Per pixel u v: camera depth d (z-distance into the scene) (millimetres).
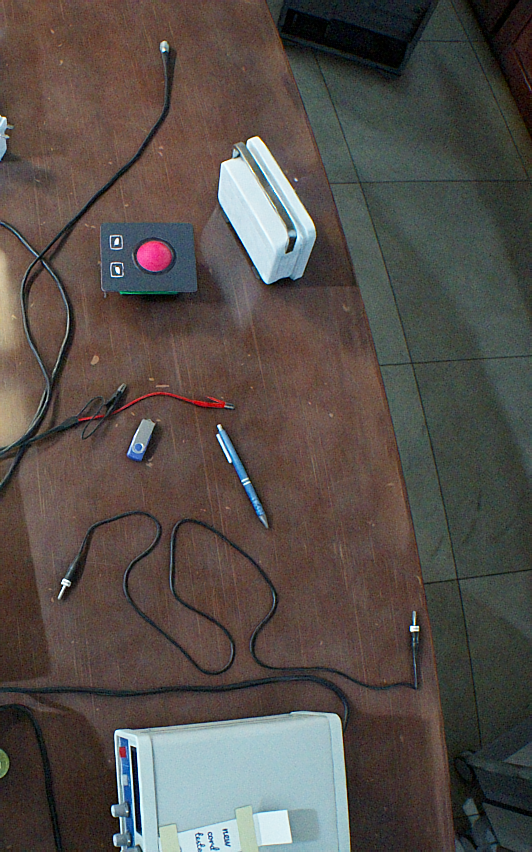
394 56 1923
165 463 867
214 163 944
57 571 855
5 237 951
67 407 894
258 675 808
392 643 797
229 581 832
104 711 818
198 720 805
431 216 1834
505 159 1849
